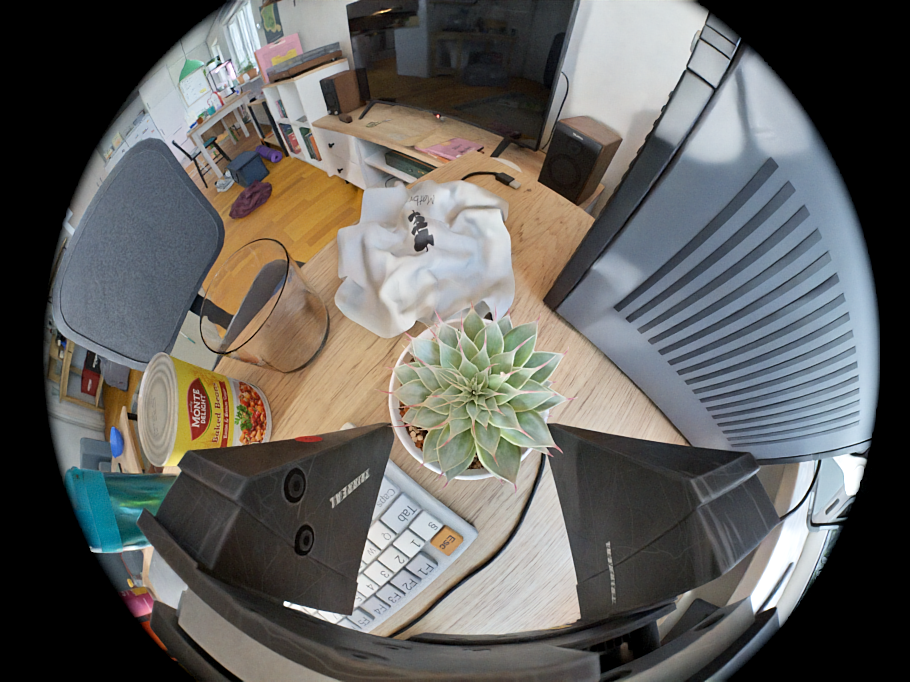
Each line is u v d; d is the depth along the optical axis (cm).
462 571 14.8
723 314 8.5
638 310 13.5
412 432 12.7
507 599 13.9
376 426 10.3
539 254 23.3
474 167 27.4
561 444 9.3
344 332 19.9
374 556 13.2
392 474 15.7
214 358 88.1
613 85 35.7
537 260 23.1
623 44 20.8
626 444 5.9
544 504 16.7
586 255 13.7
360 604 12.0
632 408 19.2
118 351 15.4
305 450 5.4
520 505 16.6
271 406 17.6
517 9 18.8
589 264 14.1
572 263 15.1
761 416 8.5
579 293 16.7
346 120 73.0
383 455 10.3
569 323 21.2
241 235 112.5
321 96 75.9
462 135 70.1
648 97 31.7
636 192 8.3
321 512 5.0
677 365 13.6
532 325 11.4
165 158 12.4
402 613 13.1
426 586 13.2
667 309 11.6
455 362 12.0
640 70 25.5
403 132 70.4
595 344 19.6
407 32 34.7
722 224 5.8
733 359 9.2
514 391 10.7
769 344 6.4
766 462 8.9
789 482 6.1
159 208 17.2
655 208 8.2
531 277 22.4
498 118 55.5
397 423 12.3
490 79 44.0
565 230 24.7
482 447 10.8
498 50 33.7
